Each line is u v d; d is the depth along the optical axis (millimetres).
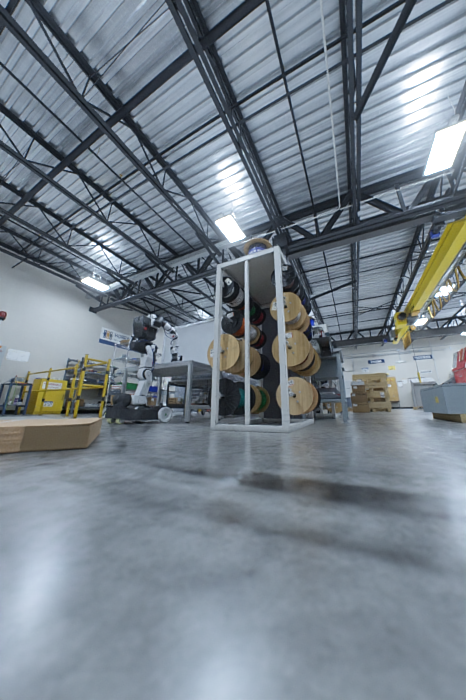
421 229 4977
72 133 2988
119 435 1466
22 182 3844
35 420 1263
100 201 4267
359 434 1452
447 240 4300
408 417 3307
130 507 403
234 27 2275
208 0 2109
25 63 2489
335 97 2832
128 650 160
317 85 2695
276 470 652
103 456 828
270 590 216
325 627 177
